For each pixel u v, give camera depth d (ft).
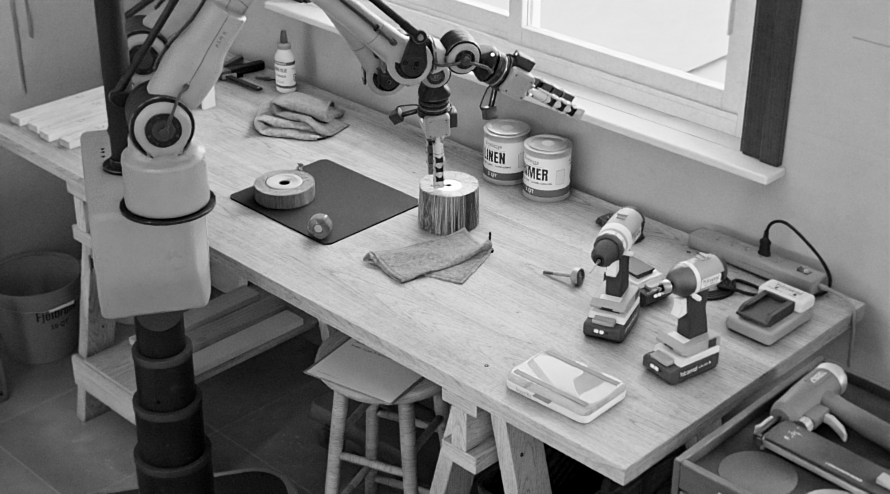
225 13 7.909
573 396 8.134
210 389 13.460
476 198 10.140
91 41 14.079
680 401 8.270
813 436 7.672
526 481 8.831
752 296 9.342
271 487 10.849
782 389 8.146
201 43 7.944
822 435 7.869
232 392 13.414
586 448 7.871
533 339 8.877
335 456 10.431
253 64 12.928
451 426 9.043
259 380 13.594
